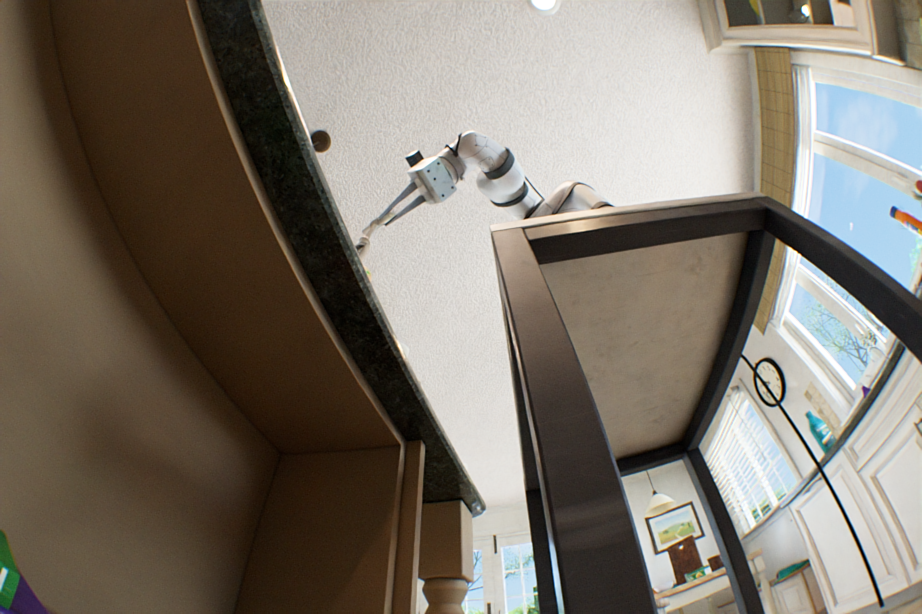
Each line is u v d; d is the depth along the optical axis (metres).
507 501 3.724
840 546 0.559
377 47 1.446
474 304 2.222
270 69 0.227
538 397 0.140
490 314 2.262
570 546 0.084
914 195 0.541
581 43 1.412
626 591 0.066
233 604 0.251
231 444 0.377
